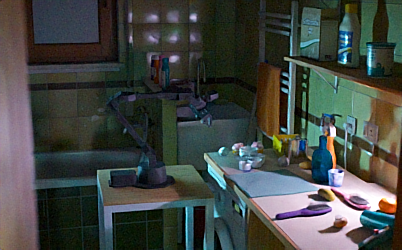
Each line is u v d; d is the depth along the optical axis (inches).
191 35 174.62
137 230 153.73
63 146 172.52
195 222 166.45
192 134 156.94
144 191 107.03
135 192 106.50
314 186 100.44
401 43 95.04
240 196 99.03
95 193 149.09
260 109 143.84
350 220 86.57
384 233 77.35
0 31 22.65
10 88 23.85
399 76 92.98
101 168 172.87
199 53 176.29
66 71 168.65
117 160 172.75
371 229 83.41
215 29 175.97
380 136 102.48
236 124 159.13
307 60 112.16
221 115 176.69
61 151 171.84
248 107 169.22
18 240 24.95
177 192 106.55
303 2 130.00
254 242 99.30
